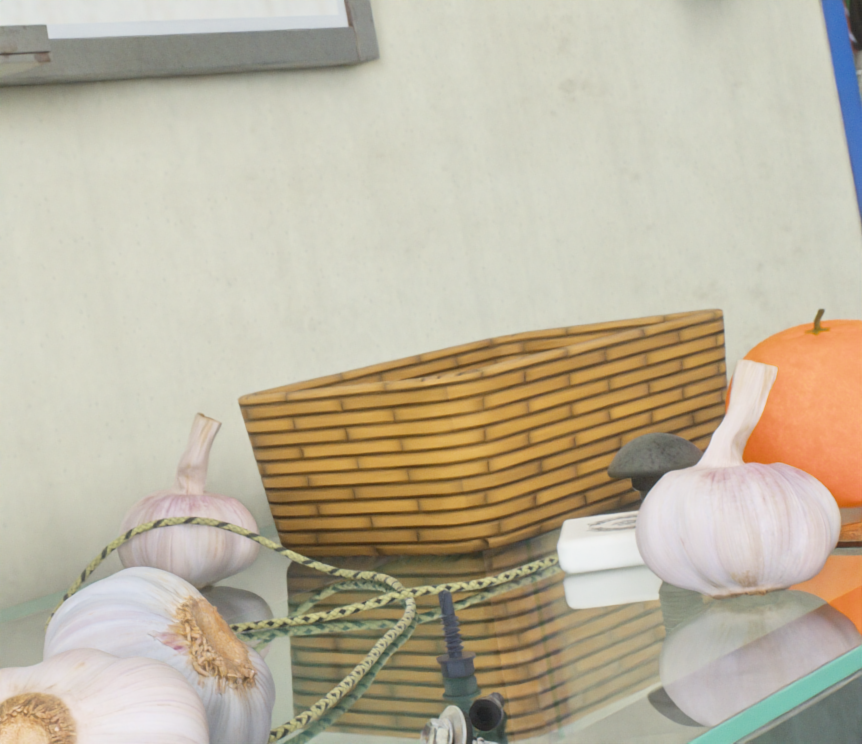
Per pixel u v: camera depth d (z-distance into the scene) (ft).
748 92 4.377
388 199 3.419
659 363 2.679
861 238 4.667
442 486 2.439
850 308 4.578
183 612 1.460
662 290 4.010
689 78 4.203
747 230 4.289
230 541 2.503
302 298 3.223
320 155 3.306
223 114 3.151
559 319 3.737
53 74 2.825
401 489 2.487
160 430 2.954
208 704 1.427
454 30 3.626
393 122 3.460
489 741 1.463
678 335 2.713
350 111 3.379
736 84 4.344
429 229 3.490
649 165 4.041
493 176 3.650
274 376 3.149
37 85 2.877
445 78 3.586
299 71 3.298
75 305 2.869
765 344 2.339
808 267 4.462
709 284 4.144
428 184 3.506
